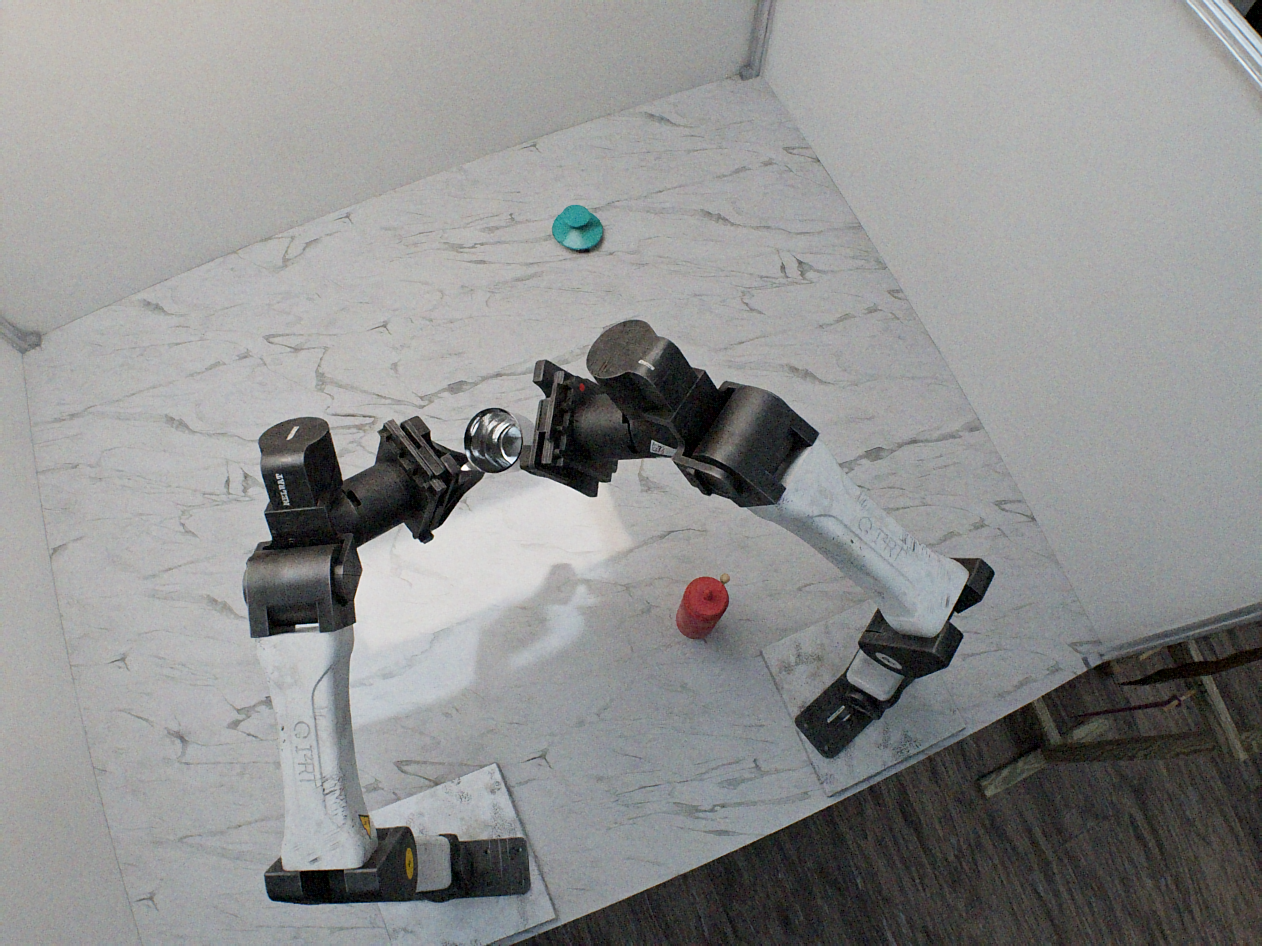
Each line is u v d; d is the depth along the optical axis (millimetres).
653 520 1191
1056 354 1000
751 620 1142
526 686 1116
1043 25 792
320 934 1008
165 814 1058
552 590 1160
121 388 1275
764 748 1085
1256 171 622
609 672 1121
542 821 1057
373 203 1382
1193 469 834
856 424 1236
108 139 1046
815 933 1776
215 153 1157
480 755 1086
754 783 1070
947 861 1820
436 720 1102
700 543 1179
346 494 707
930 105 1042
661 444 678
